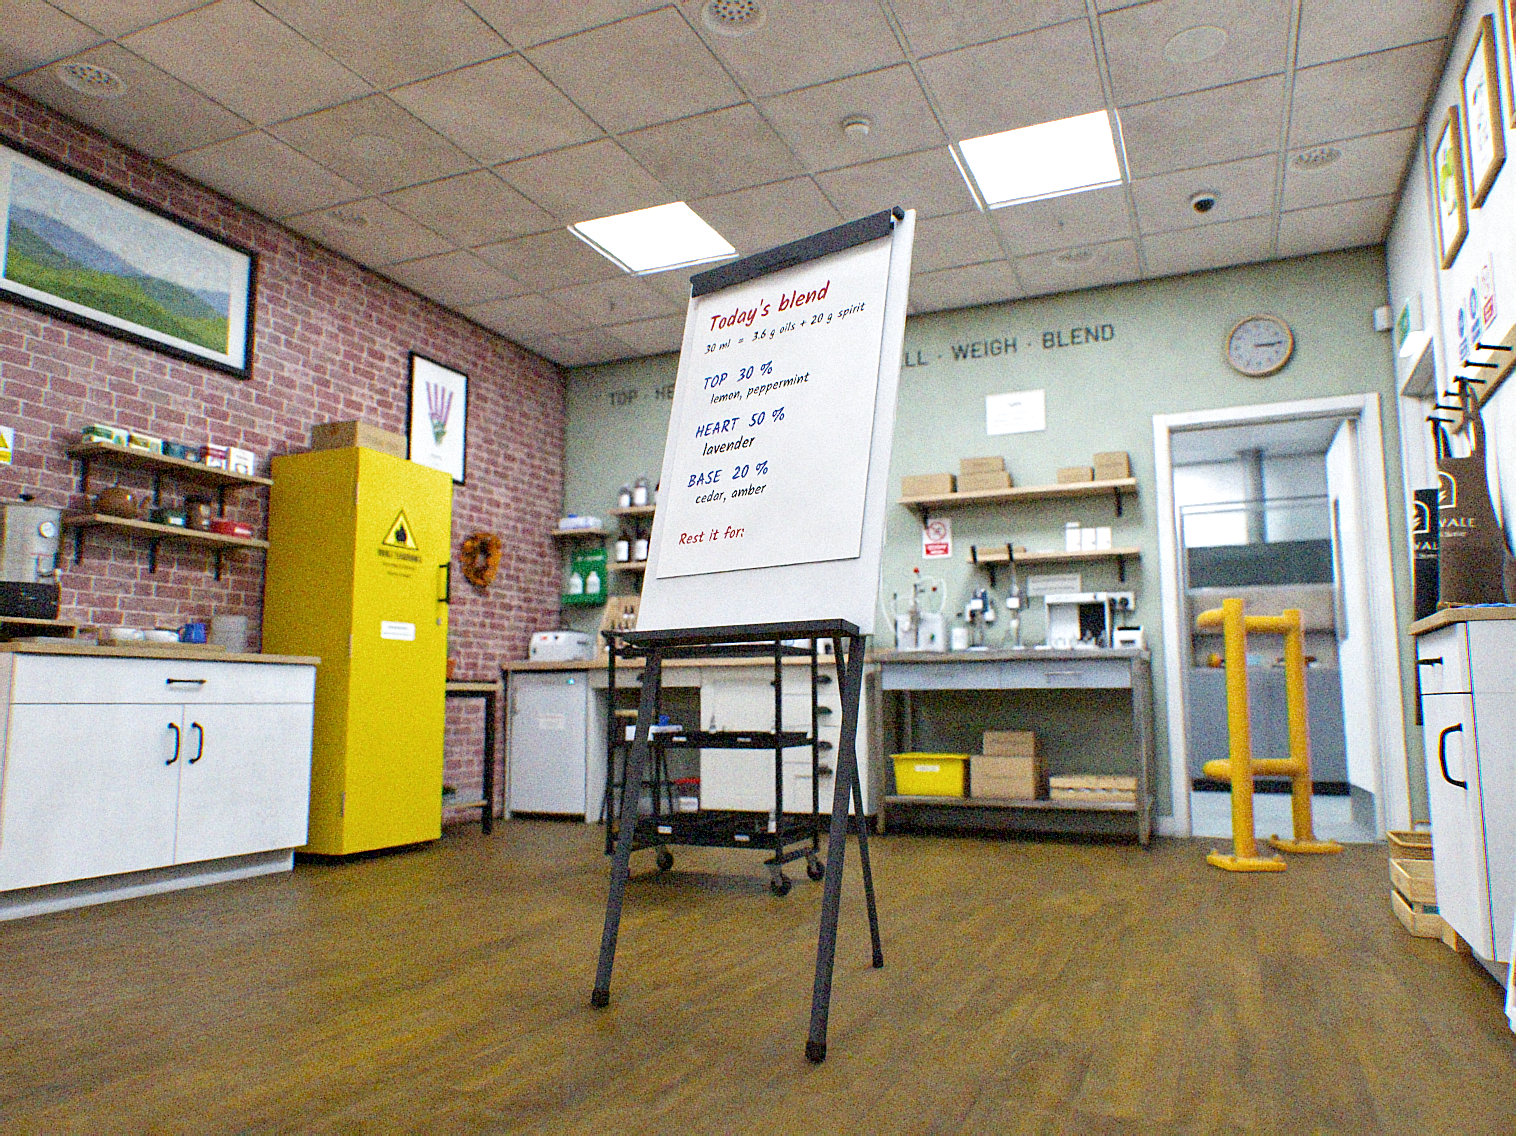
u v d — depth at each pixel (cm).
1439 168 383.3
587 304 590.8
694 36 354.1
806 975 258.3
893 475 603.6
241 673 402.8
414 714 479.3
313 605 457.8
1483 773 232.9
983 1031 213.7
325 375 512.1
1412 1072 189.2
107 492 394.6
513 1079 187.3
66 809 339.8
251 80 378.2
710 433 261.0
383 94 387.9
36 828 331.1
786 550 234.4
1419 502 381.1
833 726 597.3
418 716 481.6
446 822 573.9
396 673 470.3
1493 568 326.9
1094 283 563.7
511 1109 173.4
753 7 343.2
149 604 422.0
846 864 436.8
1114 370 560.8
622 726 631.1
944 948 286.3
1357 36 355.4
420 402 570.3
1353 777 568.3
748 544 242.0
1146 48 361.5
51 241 392.3
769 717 556.3
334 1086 184.1
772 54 364.1
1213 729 777.7
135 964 271.7
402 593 476.3
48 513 356.9
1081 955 277.8
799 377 247.8
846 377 238.6
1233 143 423.1
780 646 375.9
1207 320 544.9
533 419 666.7
